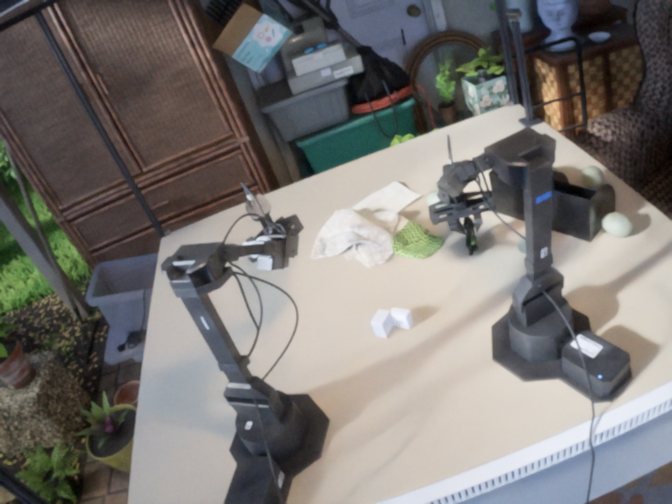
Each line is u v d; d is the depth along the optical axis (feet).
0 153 17.475
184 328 4.661
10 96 6.259
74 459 7.177
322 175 6.039
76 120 6.673
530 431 2.895
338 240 4.833
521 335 3.146
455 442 3.007
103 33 6.109
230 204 7.873
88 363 8.876
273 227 3.710
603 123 5.685
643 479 4.584
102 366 8.693
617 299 3.389
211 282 2.651
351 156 8.252
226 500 2.965
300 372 3.831
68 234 7.583
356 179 5.725
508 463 2.802
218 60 7.291
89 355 9.049
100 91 6.504
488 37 8.826
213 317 2.763
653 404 2.737
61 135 6.731
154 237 7.944
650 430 4.218
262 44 6.798
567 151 4.908
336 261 4.716
